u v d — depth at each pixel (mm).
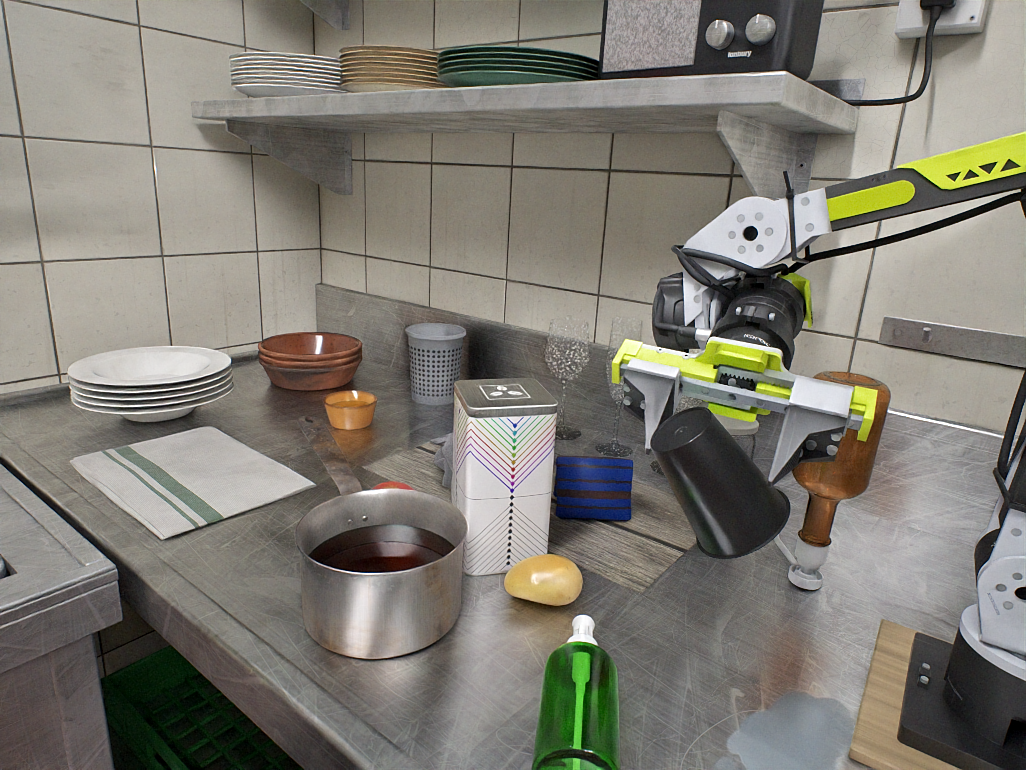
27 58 1066
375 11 1318
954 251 806
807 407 450
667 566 751
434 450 1033
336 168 1443
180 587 644
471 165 1246
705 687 572
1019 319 780
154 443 988
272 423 1108
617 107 718
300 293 1561
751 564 767
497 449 674
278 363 1245
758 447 984
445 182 1293
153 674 1359
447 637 616
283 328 1546
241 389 1268
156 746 1149
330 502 671
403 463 980
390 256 1431
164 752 1132
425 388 1231
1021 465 471
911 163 454
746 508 429
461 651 599
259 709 548
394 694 545
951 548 829
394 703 536
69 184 1150
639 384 489
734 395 496
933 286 827
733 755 505
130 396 1015
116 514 797
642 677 580
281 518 809
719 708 550
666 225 1028
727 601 695
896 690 565
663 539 809
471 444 669
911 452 859
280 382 1275
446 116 924
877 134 832
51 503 799
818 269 905
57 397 1171
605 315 1128
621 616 661
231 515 805
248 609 639
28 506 752
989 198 776
